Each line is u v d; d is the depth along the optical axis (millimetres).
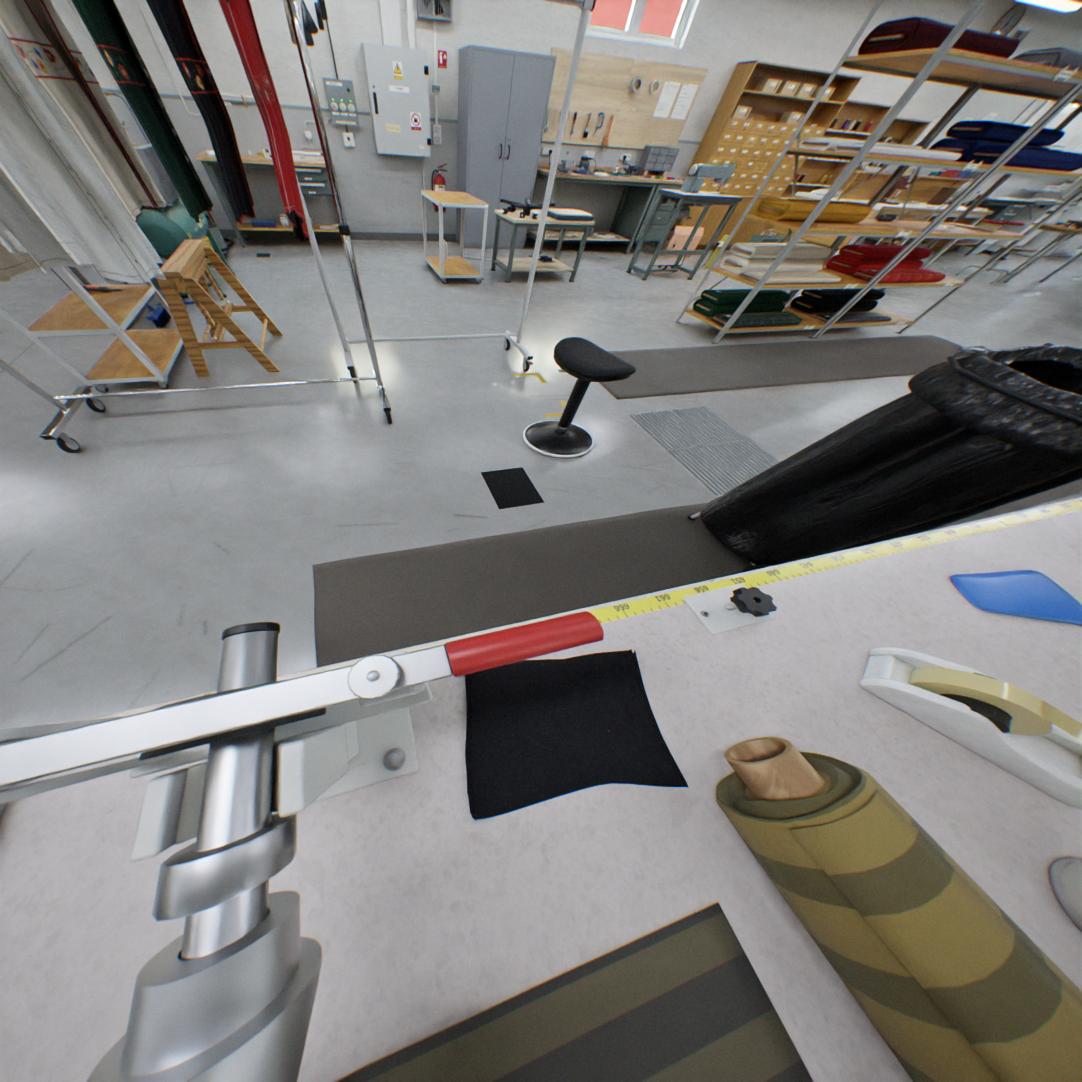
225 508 1445
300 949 126
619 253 5036
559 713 280
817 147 2102
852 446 910
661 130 4320
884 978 164
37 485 1468
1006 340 3461
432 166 4163
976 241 6609
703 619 349
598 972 199
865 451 893
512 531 1453
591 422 2037
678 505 1615
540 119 3734
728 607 356
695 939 210
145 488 1492
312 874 219
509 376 2355
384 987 192
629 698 292
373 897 214
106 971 190
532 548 1393
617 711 284
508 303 3329
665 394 2304
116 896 208
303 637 1111
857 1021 194
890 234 2386
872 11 1742
